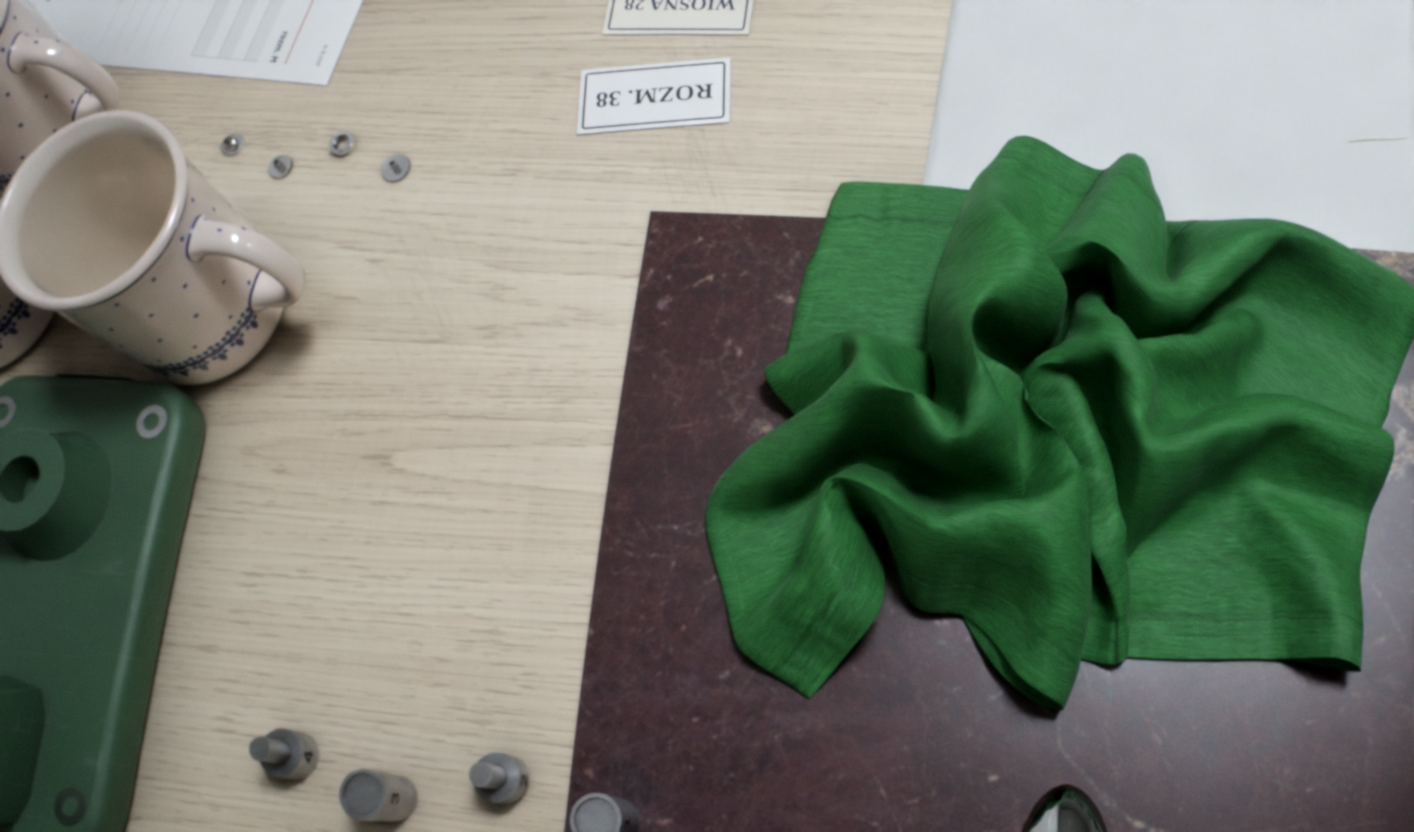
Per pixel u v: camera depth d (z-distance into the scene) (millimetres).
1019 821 462
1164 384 489
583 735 470
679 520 498
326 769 464
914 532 454
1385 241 542
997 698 477
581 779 465
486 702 474
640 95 562
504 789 450
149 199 497
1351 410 512
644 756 468
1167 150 555
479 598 488
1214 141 557
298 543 494
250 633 481
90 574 465
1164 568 490
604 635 483
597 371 519
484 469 505
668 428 510
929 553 457
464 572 491
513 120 559
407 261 535
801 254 536
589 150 553
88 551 468
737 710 474
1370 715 475
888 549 495
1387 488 505
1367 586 492
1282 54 573
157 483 478
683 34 573
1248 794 466
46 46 480
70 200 465
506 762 454
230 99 563
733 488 488
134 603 462
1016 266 469
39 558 465
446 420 512
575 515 499
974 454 461
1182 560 492
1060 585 454
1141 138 557
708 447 508
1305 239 507
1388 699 477
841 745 470
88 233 481
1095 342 469
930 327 487
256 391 515
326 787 462
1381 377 518
